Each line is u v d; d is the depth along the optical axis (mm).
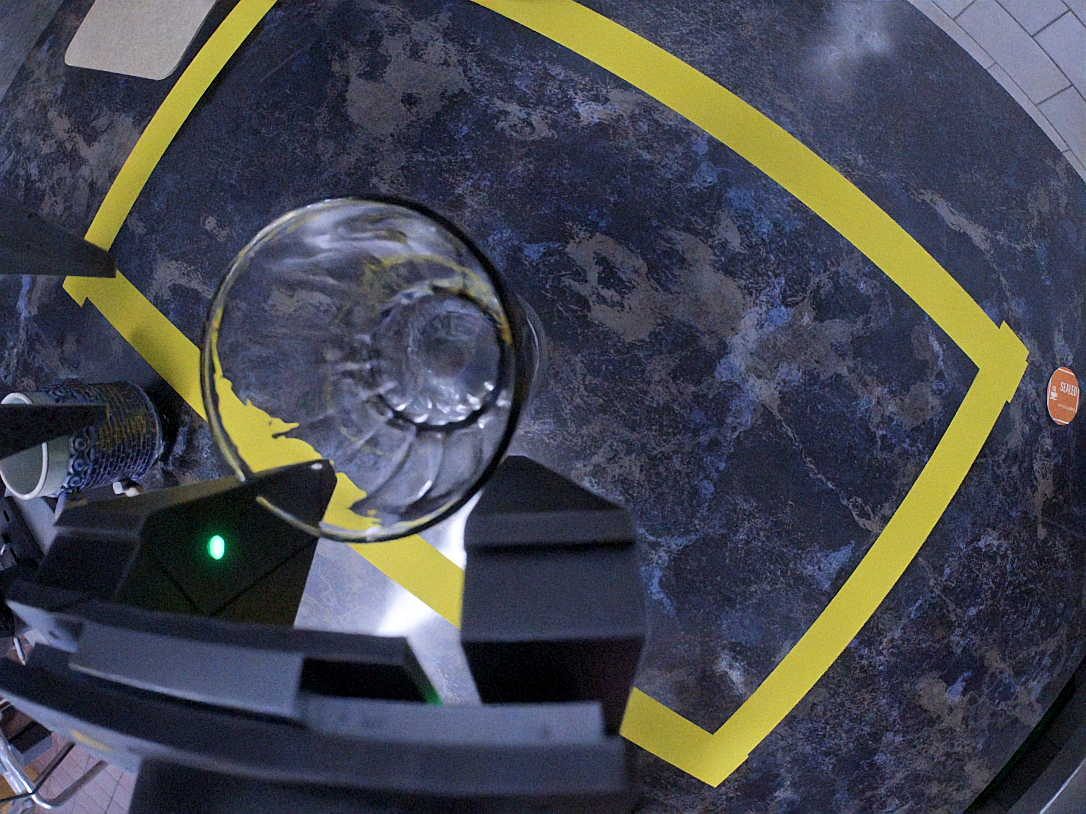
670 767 377
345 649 63
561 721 61
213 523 104
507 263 356
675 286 350
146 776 56
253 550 120
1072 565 341
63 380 388
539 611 71
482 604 72
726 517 359
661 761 377
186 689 58
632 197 347
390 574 378
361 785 50
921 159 328
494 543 77
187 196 367
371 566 378
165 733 53
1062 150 448
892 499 350
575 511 82
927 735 362
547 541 77
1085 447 333
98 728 51
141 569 80
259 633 65
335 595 382
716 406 354
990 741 358
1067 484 337
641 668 372
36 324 387
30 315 387
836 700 364
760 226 343
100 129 368
